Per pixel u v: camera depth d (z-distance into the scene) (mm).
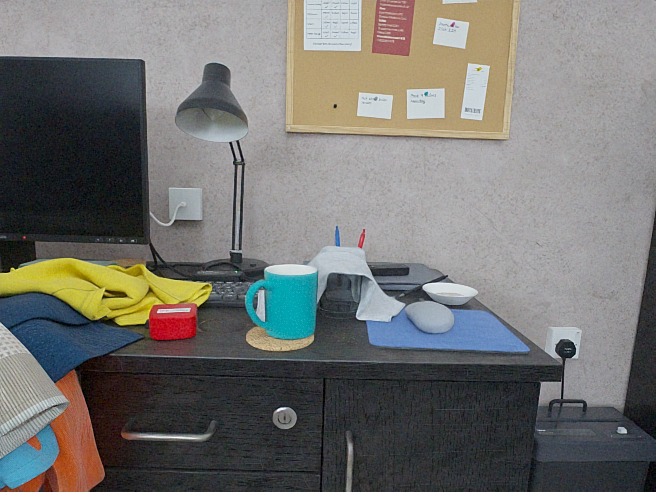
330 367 544
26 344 474
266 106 1105
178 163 1125
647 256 1183
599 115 1119
